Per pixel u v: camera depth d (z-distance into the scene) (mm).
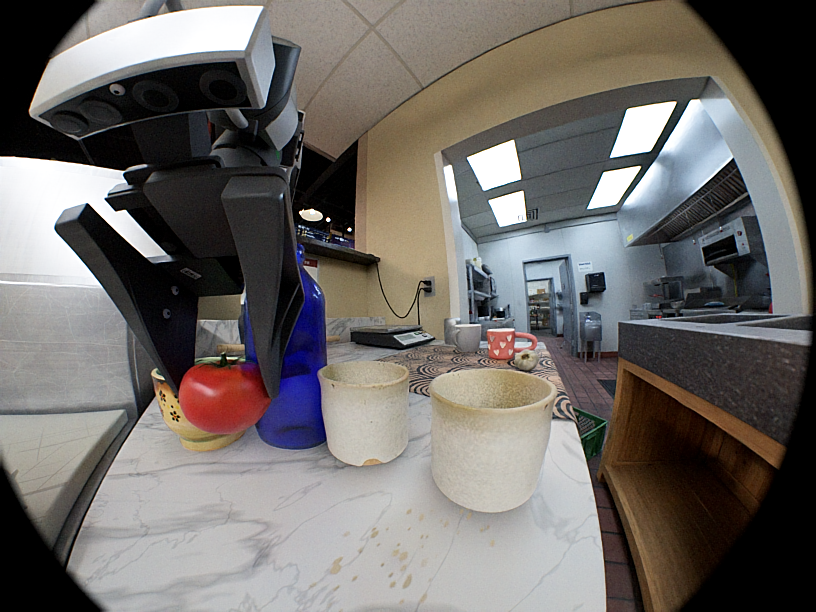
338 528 68
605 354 2412
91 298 95
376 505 85
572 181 1847
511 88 641
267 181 52
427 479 106
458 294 911
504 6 353
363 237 1424
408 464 124
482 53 697
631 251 2096
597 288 2438
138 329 54
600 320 2321
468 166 1959
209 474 83
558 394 192
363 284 1350
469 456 73
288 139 107
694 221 828
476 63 742
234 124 70
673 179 658
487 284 3141
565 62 412
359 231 1461
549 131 1225
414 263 1100
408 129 1144
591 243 2616
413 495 93
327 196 5256
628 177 1378
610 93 337
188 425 95
